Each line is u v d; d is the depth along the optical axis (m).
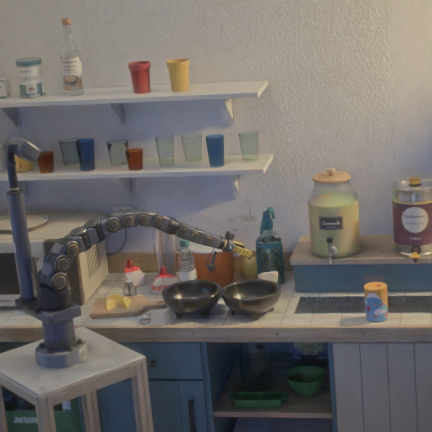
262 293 4.413
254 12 4.490
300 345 4.699
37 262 4.496
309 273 4.483
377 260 4.397
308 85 4.533
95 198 4.833
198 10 4.528
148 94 4.478
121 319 4.402
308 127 4.581
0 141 4.838
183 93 4.443
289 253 4.723
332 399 4.287
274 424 4.598
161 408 4.406
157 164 4.626
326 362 4.710
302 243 4.624
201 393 4.356
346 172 4.449
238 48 4.542
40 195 4.875
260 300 4.241
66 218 4.716
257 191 4.695
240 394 4.472
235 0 4.490
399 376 4.191
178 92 4.468
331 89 4.521
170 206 4.782
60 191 4.853
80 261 4.500
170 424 4.418
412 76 4.449
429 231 4.346
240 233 4.760
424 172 4.548
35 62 4.553
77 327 4.363
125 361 3.975
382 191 4.600
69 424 4.602
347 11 4.424
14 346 4.872
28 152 3.883
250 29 4.512
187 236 4.202
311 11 4.449
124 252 4.879
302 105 4.560
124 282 4.775
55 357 3.958
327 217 4.379
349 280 4.462
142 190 4.785
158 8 4.554
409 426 4.240
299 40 4.489
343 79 4.501
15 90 4.761
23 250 3.968
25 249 3.970
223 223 4.761
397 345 4.158
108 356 4.026
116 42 4.625
